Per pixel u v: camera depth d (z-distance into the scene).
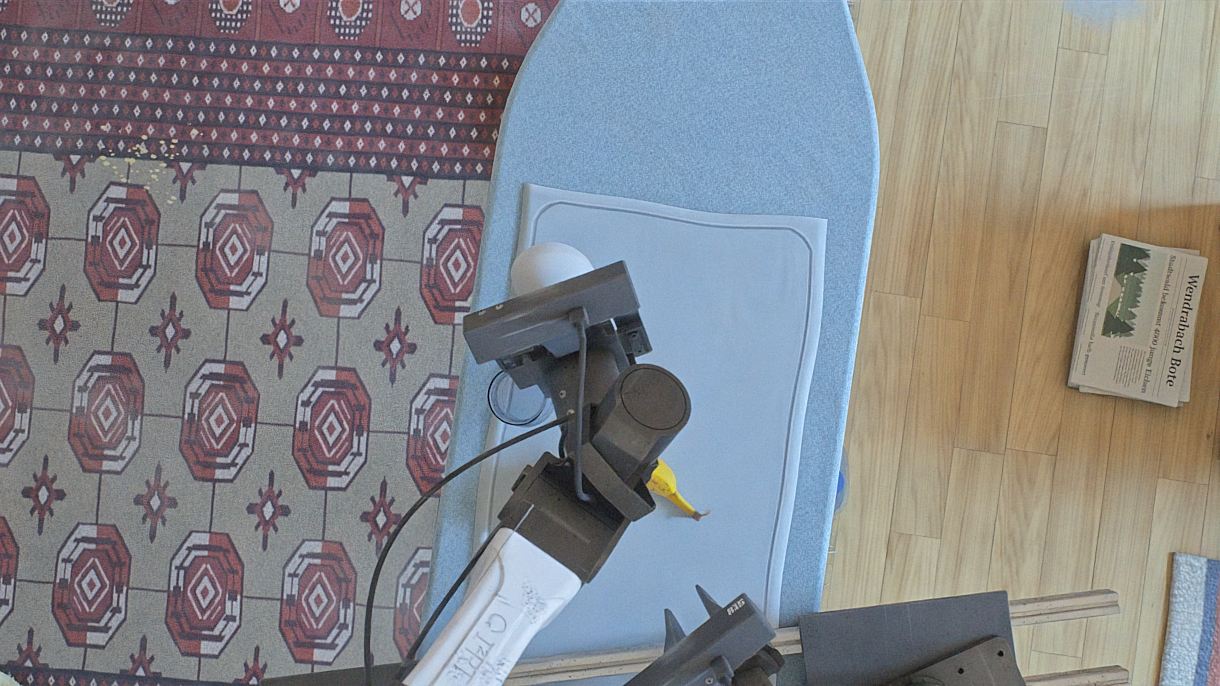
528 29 1.864
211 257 1.844
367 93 1.858
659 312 0.954
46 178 1.853
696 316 0.954
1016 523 1.822
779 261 0.956
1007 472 1.826
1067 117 1.858
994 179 1.852
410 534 1.819
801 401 0.949
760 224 0.957
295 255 1.845
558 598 0.629
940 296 1.842
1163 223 1.847
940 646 0.913
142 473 1.826
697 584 0.856
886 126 1.858
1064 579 1.816
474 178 1.850
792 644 0.921
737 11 0.969
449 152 1.853
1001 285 1.843
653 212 0.958
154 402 1.832
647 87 0.966
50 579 1.817
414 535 1.818
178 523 1.821
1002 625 0.913
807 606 0.941
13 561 1.819
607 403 0.672
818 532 0.944
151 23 1.867
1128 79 1.861
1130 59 1.863
